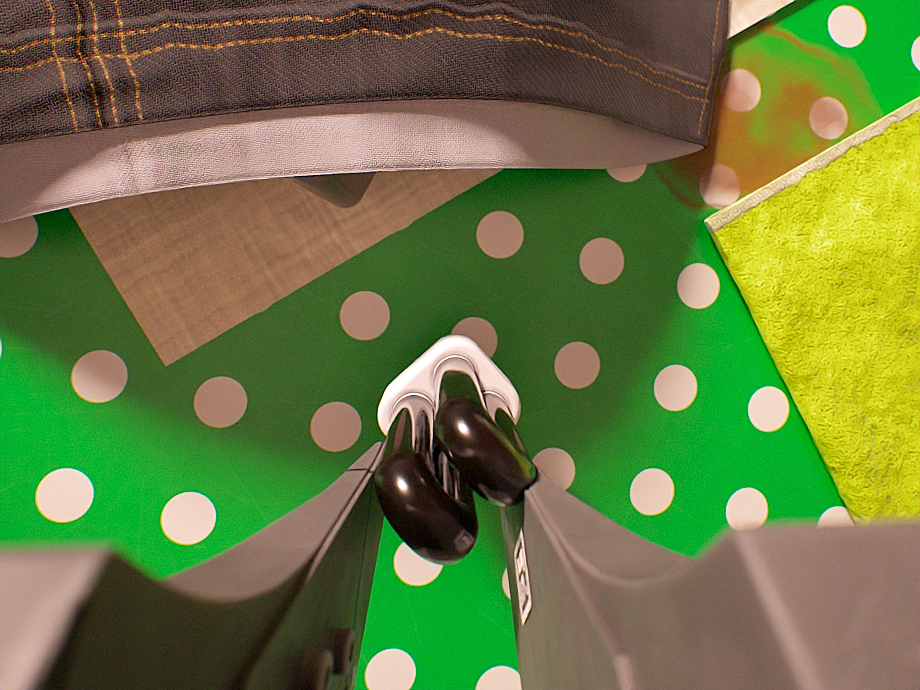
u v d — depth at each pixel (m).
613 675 0.054
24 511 0.178
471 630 0.196
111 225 0.184
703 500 0.210
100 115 0.134
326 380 0.193
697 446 0.210
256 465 0.189
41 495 0.179
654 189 0.212
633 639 0.052
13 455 0.179
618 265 0.209
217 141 0.138
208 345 0.188
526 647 0.102
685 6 0.203
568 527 0.084
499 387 0.158
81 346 0.183
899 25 0.229
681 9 0.201
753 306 0.207
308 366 0.192
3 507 0.178
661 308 0.210
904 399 0.214
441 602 0.195
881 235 0.216
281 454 0.190
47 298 0.182
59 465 0.180
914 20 0.231
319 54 0.139
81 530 0.180
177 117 0.135
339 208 0.194
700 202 0.214
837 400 0.207
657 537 0.207
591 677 0.062
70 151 0.137
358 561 0.102
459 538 0.100
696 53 0.206
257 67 0.137
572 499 0.097
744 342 0.214
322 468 0.191
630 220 0.210
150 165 0.137
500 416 0.132
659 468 0.208
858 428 0.207
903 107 0.223
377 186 0.196
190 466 0.186
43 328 0.181
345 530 0.089
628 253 0.209
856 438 0.206
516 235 0.204
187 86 0.135
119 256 0.184
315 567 0.071
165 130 0.137
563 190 0.207
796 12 0.223
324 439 0.192
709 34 0.209
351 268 0.196
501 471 0.099
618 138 0.196
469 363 0.155
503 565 0.198
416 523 0.097
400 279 0.198
